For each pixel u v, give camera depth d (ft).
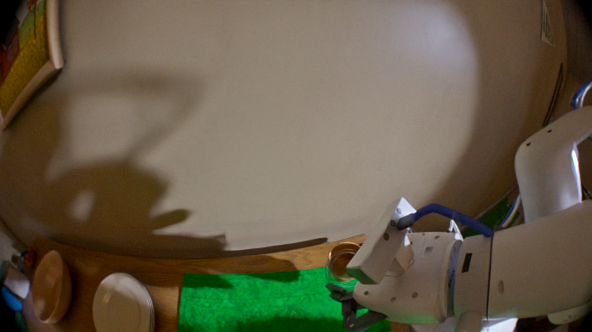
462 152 1.245
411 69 0.692
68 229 0.766
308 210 1.177
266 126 0.746
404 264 0.442
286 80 0.641
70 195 0.604
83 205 0.693
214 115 0.659
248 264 1.097
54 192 0.518
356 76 0.681
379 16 0.521
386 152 1.001
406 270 0.440
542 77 0.852
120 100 0.480
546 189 0.167
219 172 0.835
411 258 0.466
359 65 0.652
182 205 0.915
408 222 0.427
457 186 1.667
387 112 0.826
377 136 0.910
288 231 1.294
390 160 1.054
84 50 0.269
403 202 0.530
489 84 0.817
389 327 0.730
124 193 0.754
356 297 0.494
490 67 0.719
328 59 0.617
